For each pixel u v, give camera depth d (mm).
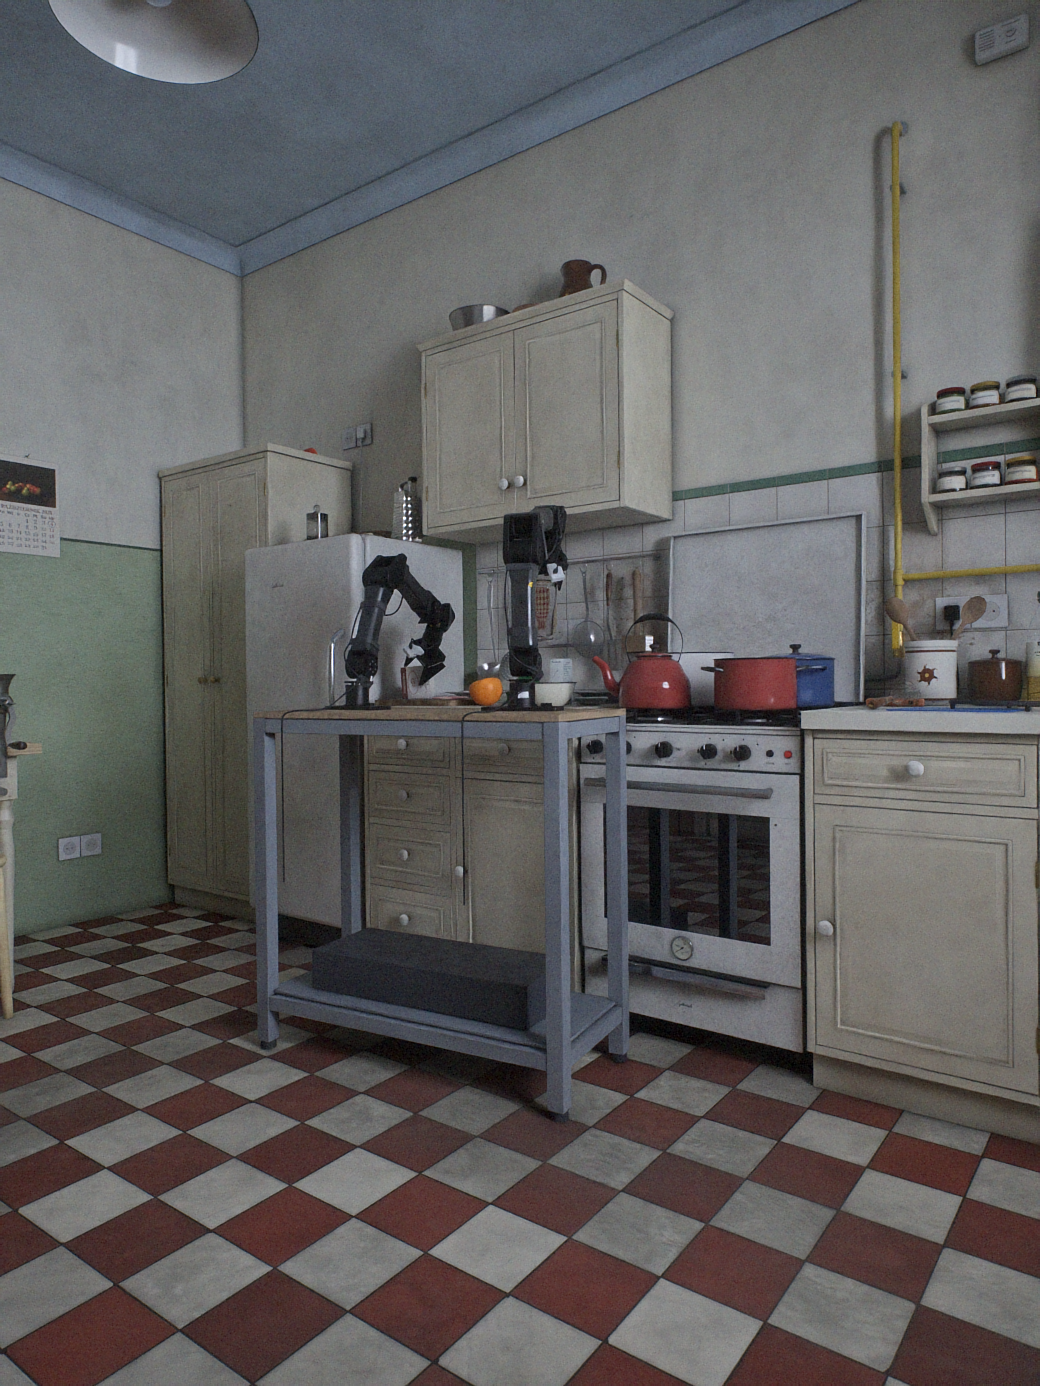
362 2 2607
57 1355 1261
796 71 2622
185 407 3943
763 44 2678
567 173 3099
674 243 2862
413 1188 1666
